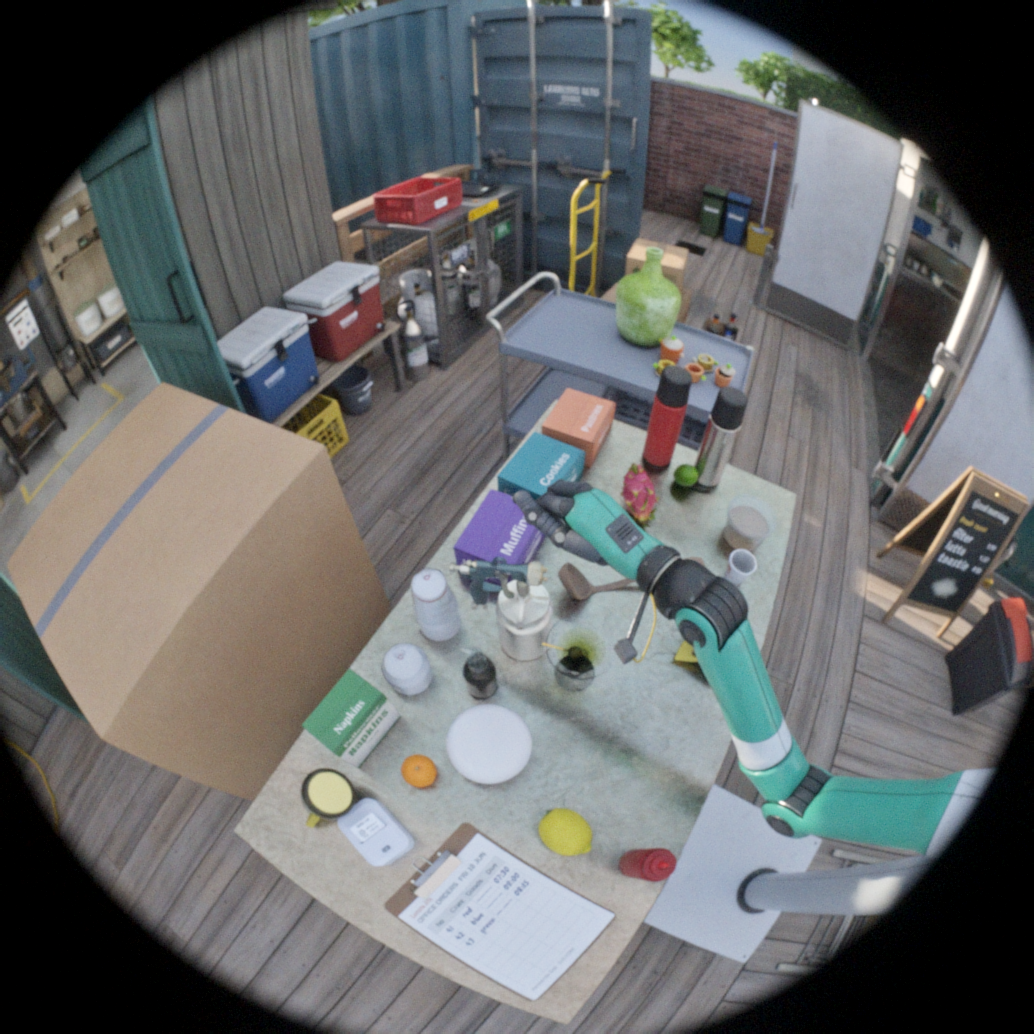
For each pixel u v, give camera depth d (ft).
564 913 2.008
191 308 4.172
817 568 6.507
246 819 2.297
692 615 1.727
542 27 6.004
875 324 9.290
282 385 6.512
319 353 7.482
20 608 3.914
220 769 3.686
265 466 3.805
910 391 9.461
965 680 4.602
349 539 4.729
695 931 3.021
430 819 2.393
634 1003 3.100
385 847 2.141
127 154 2.583
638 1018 2.939
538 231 10.291
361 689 2.462
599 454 4.042
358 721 2.351
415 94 8.411
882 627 5.790
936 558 4.862
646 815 2.362
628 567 1.948
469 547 3.181
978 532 4.335
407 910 2.019
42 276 7.425
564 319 5.422
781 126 10.767
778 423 8.464
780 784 1.754
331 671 5.182
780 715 1.800
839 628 5.874
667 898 3.295
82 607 2.943
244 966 3.178
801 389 9.161
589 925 1.949
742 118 11.354
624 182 8.276
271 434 4.044
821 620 5.983
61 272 8.522
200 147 4.245
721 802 3.846
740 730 1.799
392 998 3.203
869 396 9.158
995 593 5.803
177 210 4.584
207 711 3.403
